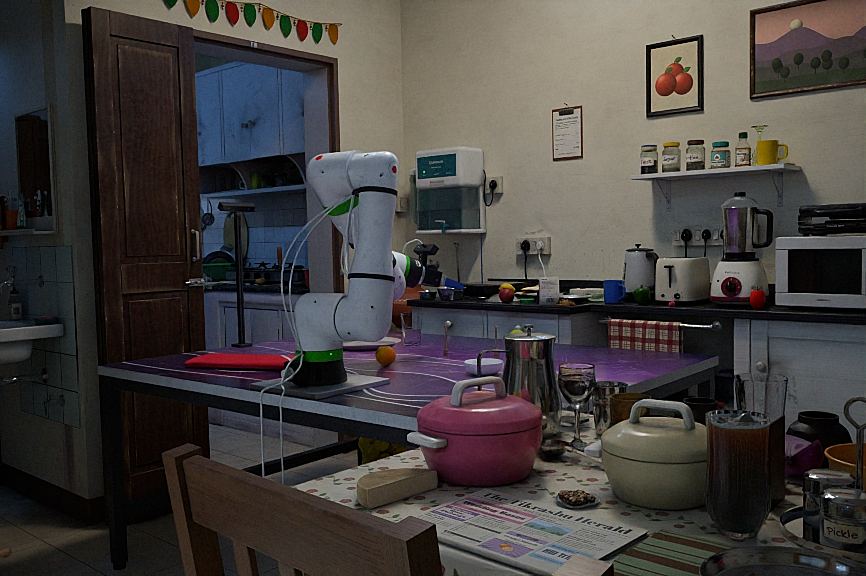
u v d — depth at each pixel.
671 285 3.180
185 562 0.990
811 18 3.123
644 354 2.771
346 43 4.275
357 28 4.332
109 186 3.169
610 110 3.732
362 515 0.741
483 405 1.244
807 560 0.893
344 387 2.184
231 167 5.591
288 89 4.541
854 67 3.033
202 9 3.624
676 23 3.495
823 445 1.272
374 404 2.022
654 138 3.595
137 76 3.253
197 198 3.470
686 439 1.092
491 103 4.187
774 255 3.277
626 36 3.656
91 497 3.293
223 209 3.131
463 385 1.256
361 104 4.366
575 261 3.906
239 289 3.203
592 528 1.020
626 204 3.706
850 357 2.701
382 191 2.156
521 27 4.034
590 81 3.792
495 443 1.195
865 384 2.675
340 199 2.295
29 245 3.525
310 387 2.195
